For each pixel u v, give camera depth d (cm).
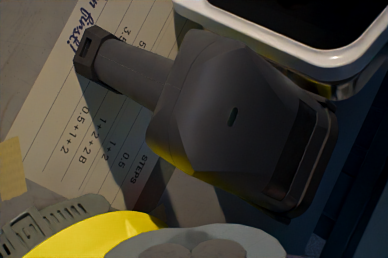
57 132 35.5
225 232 8.3
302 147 26.2
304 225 59.1
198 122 22.4
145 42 38.1
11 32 31.6
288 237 57.6
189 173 23.1
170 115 23.1
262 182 24.9
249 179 24.2
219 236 8.2
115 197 40.3
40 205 36.2
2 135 33.0
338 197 62.7
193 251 7.7
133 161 40.4
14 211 35.0
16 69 32.5
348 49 28.2
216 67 22.4
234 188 24.5
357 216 57.8
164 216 44.2
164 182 43.2
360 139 229.8
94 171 38.3
